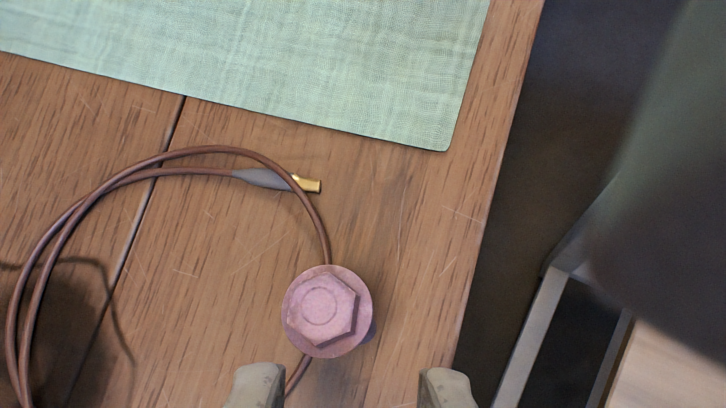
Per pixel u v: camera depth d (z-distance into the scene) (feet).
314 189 0.838
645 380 1.021
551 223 3.752
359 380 0.789
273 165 0.836
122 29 0.963
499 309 3.669
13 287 0.887
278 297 0.831
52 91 0.957
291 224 0.854
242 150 0.860
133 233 0.888
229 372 0.816
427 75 0.873
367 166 0.860
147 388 0.826
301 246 0.844
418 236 0.825
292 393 0.797
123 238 0.884
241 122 0.904
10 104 0.961
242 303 0.836
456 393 0.498
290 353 0.810
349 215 0.846
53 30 0.978
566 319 3.605
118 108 0.936
